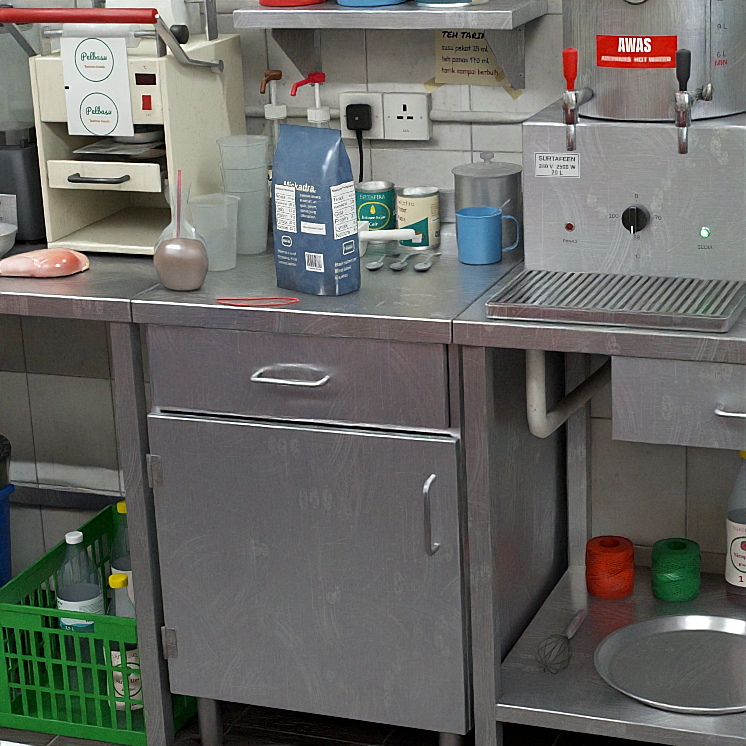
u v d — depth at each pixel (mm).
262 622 3276
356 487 3129
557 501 3634
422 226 3387
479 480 3041
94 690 3524
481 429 3012
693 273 3042
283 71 3648
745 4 2996
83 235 3521
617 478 3651
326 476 3144
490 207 3318
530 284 3042
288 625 3259
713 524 3608
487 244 3268
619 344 2874
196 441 3214
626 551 3505
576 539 3663
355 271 3147
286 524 3199
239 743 3522
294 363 3102
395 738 3513
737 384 2839
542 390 3068
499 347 3218
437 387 3021
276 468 3174
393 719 3239
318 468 3144
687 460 3589
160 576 3363
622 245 3071
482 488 3043
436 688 3189
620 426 2927
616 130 3018
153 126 3511
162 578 3324
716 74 2993
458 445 3053
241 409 3164
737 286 2975
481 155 3383
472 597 3109
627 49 2984
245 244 3499
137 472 3273
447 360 3068
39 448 4119
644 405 2902
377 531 3140
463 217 3262
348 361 3065
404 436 3072
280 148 3132
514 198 3374
